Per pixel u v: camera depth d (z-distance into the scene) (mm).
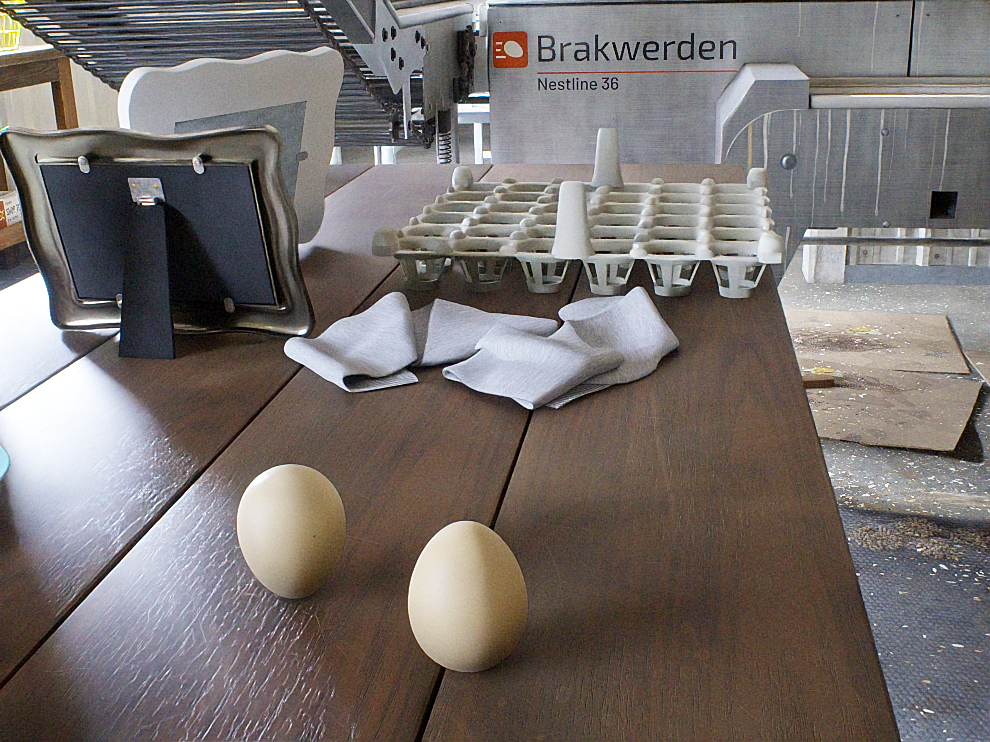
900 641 1762
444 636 398
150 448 626
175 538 525
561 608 459
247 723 393
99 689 414
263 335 808
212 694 410
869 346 3111
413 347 738
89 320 841
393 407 676
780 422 637
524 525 528
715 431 628
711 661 421
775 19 2360
